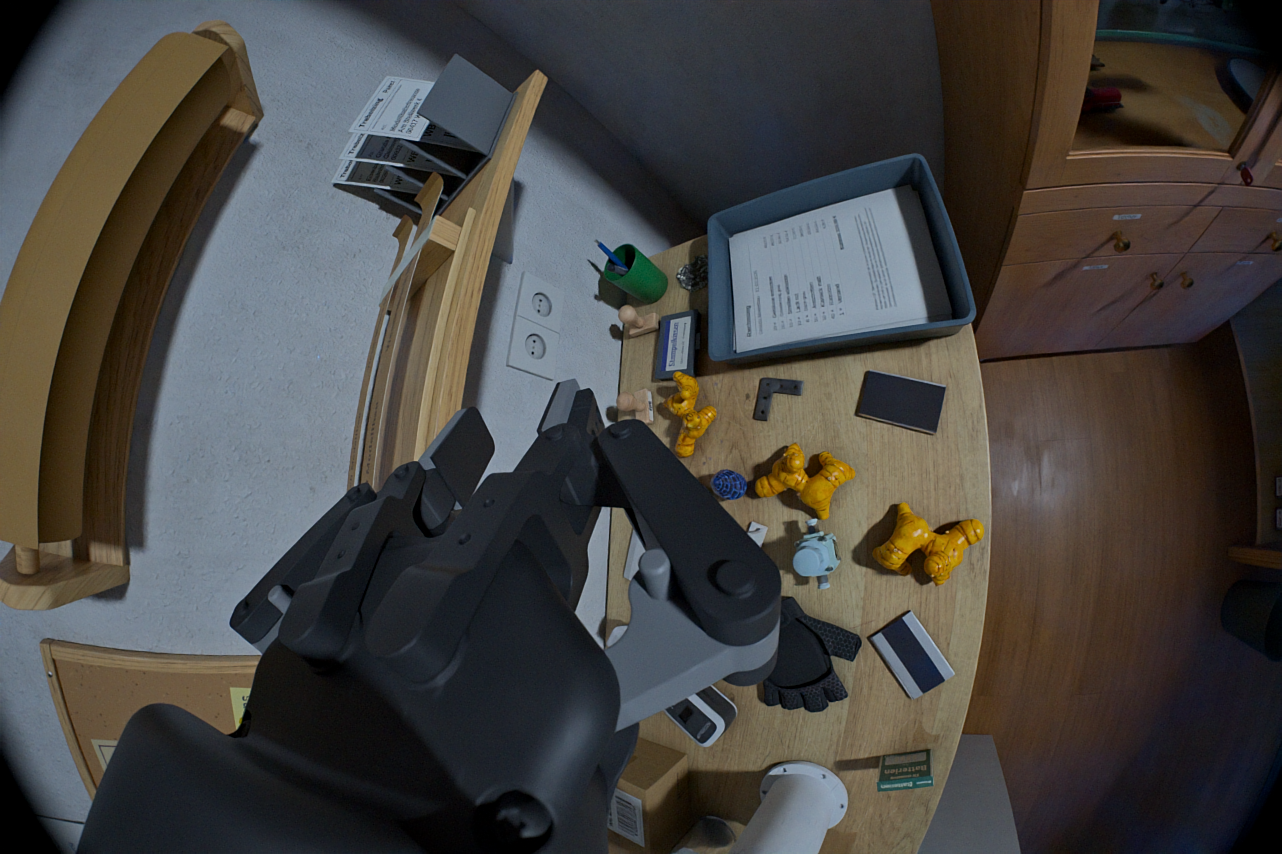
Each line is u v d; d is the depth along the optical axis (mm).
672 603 52
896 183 386
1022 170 284
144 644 111
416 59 337
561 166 584
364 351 336
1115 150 163
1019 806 465
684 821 407
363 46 269
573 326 600
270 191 230
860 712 331
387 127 242
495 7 387
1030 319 588
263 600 58
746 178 822
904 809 254
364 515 71
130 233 87
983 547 293
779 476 421
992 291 539
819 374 446
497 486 68
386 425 294
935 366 356
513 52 478
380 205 339
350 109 283
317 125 255
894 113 537
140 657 100
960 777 524
